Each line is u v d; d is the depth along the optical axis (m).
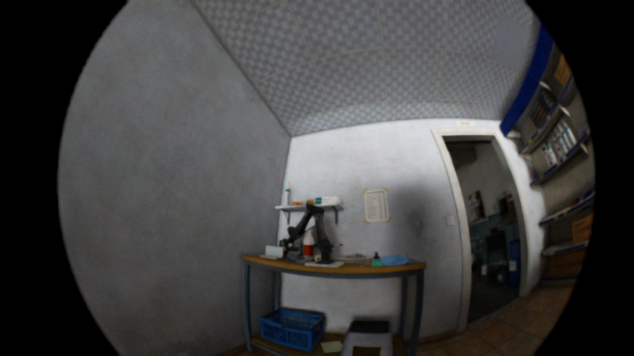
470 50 0.587
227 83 0.897
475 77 0.807
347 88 1.288
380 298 0.981
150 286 0.270
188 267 0.536
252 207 1.180
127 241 0.232
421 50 0.795
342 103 1.464
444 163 1.248
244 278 0.878
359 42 0.850
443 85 1.047
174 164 0.555
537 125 0.430
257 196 1.259
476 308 0.769
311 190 1.573
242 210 1.064
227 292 0.737
